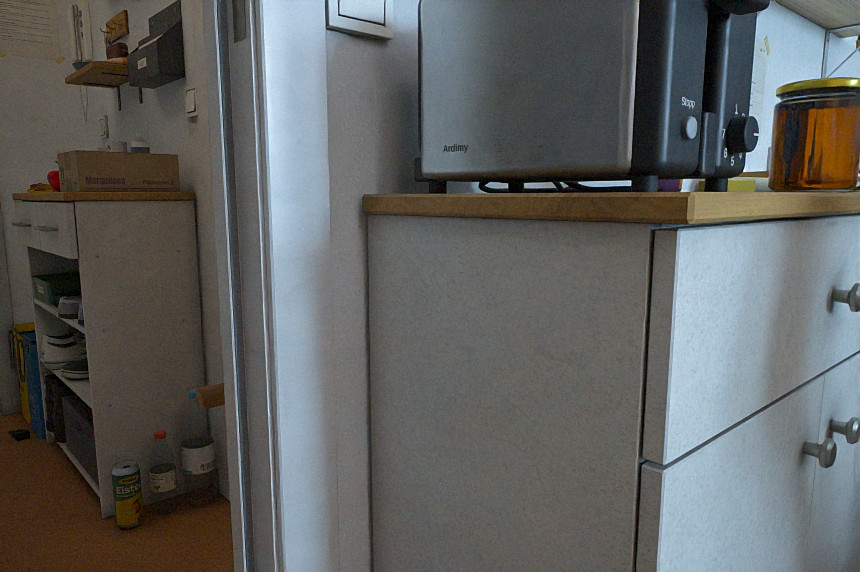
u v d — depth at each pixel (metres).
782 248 0.529
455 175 0.566
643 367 0.431
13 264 2.392
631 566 0.454
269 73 0.555
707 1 0.438
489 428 0.547
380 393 0.664
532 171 0.499
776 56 1.342
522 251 0.498
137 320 1.639
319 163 0.600
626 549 0.455
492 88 0.518
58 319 2.122
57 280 2.089
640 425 0.438
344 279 0.651
